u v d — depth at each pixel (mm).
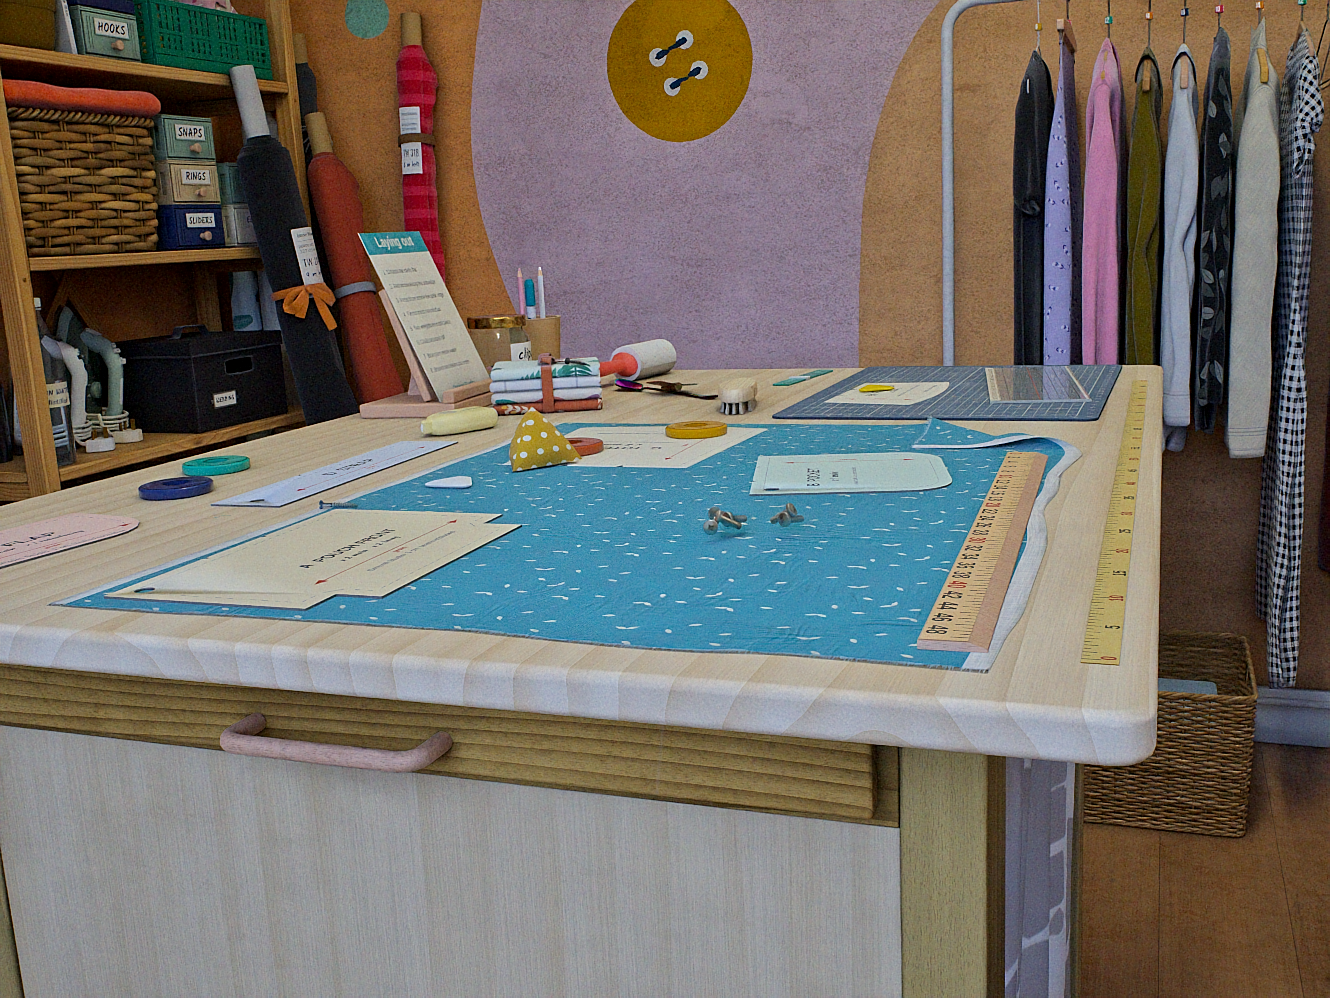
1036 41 2615
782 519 832
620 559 801
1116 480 958
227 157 3340
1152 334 2217
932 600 683
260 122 2827
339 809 827
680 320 3000
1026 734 533
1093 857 2281
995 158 2688
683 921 754
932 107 2711
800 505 927
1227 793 2308
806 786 684
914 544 801
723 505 940
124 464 2566
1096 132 2184
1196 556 2709
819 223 2842
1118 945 2006
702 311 2977
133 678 835
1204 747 2304
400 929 829
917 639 607
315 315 2897
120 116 2588
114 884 911
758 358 2953
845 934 719
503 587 751
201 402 2799
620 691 596
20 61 2351
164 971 912
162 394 2814
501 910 798
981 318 2763
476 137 3086
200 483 1088
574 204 3033
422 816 805
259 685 671
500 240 3118
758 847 727
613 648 633
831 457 1099
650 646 631
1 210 2291
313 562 826
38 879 938
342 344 3252
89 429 2662
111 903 916
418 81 3024
